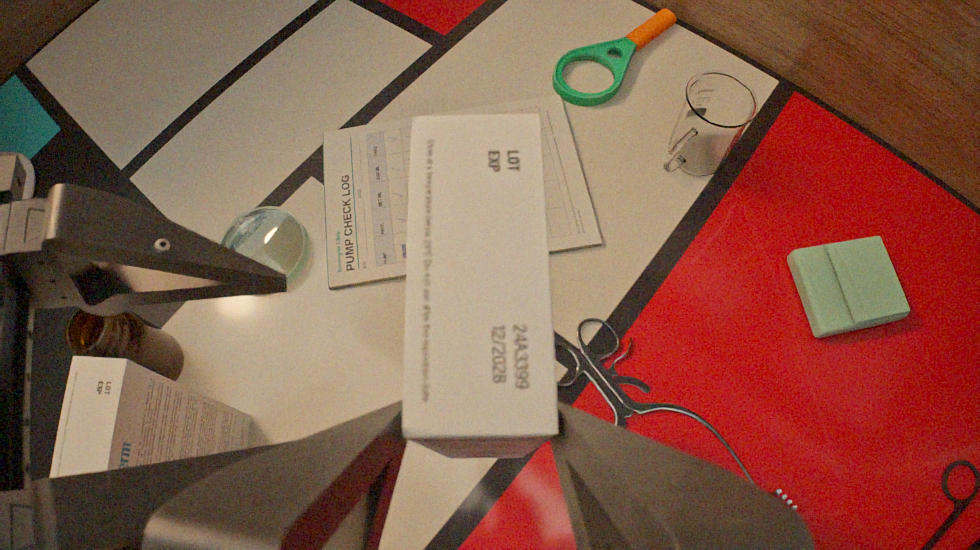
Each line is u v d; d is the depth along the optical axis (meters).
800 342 0.395
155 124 0.500
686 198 0.446
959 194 0.441
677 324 0.405
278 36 0.537
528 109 0.479
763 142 0.466
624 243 0.432
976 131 0.389
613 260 0.427
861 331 0.396
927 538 0.333
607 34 0.520
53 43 0.566
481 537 0.353
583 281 0.421
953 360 0.383
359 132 0.476
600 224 0.439
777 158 0.459
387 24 0.535
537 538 0.352
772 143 0.465
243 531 0.067
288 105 0.499
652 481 0.086
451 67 0.509
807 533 0.067
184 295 0.183
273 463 0.090
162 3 0.575
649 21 0.507
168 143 0.490
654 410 0.379
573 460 0.118
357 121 0.488
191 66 0.528
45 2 0.540
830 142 0.465
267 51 0.529
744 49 0.503
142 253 0.156
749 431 0.372
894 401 0.374
